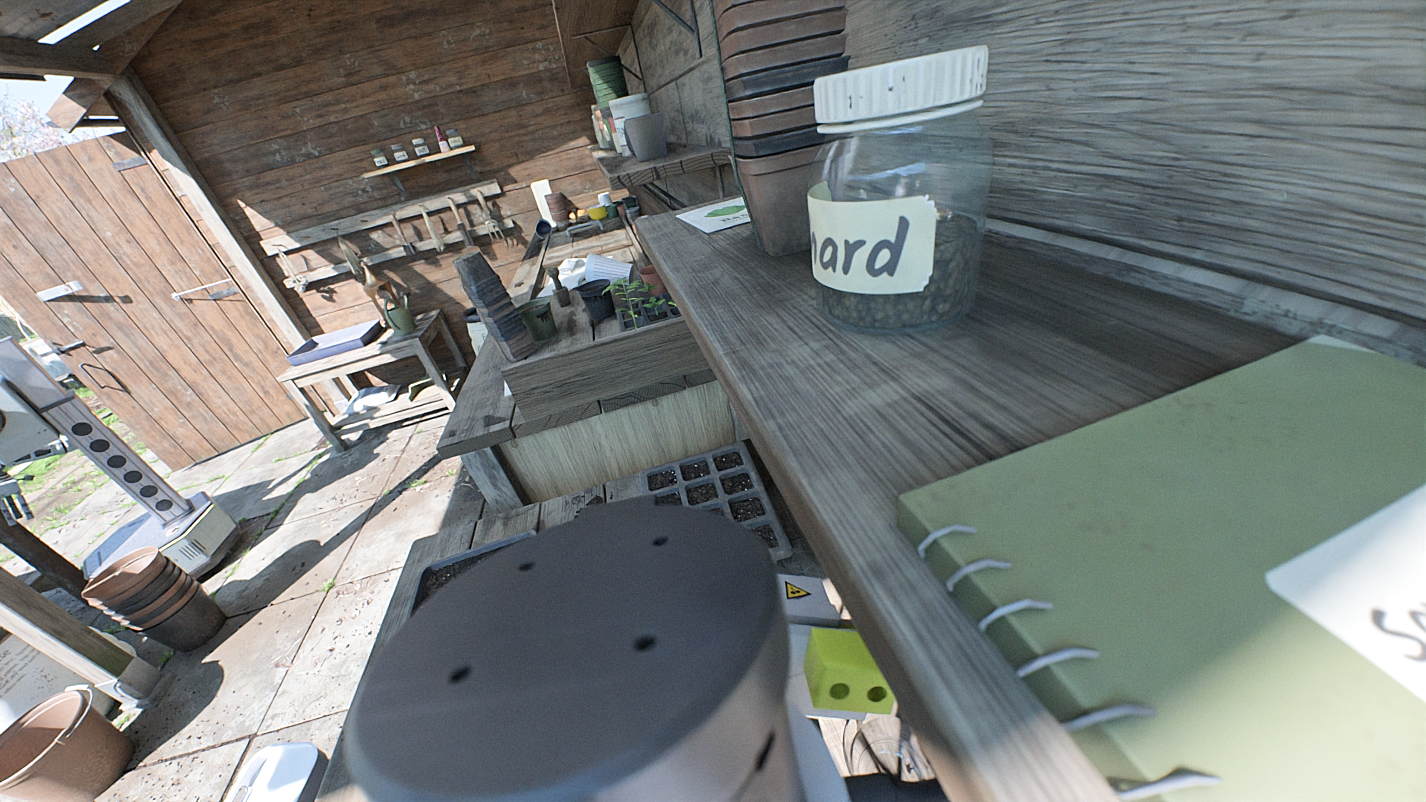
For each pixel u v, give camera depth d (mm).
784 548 557
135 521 2054
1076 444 111
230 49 2138
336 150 2451
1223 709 62
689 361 852
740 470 691
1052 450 111
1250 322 154
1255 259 154
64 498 3041
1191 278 175
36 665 1331
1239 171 151
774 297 259
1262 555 79
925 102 149
